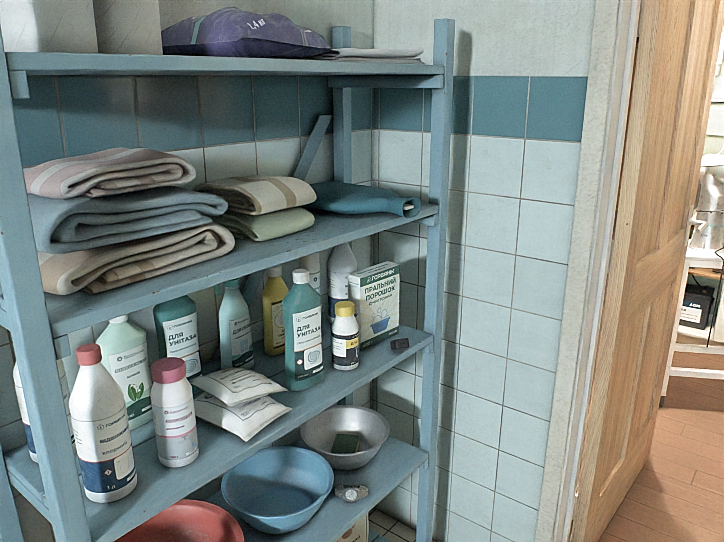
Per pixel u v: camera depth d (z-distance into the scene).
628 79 1.318
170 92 1.167
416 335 1.502
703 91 1.871
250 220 1.087
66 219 0.778
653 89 1.383
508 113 1.446
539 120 1.402
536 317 1.534
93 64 0.693
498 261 1.563
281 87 1.398
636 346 1.838
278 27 0.959
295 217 1.145
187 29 0.972
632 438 2.028
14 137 0.636
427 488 1.658
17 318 0.677
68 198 0.803
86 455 0.868
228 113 1.290
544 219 1.455
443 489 1.885
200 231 0.948
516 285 1.547
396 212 1.252
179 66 0.786
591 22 1.275
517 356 1.597
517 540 1.748
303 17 1.410
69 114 1.017
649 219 1.646
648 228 1.658
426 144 1.614
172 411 0.948
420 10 1.525
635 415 1.985
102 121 1.067
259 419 1.081
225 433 1.082
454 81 1.515
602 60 1.267
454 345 1.720
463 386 1.736
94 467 0.873
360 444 1.651
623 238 1.484
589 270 1.415
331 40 1.502
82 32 0.725
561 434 1.554
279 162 1.441
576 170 1.376
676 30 1.497
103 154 0.930
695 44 1.631
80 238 0.785
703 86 1.867
